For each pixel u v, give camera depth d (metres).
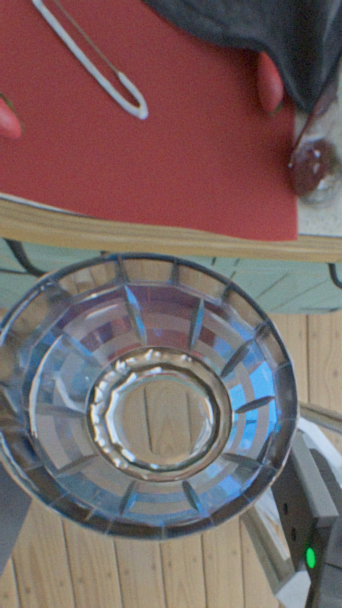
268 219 0.413
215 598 1.478
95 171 0.363
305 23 0.379
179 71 0.371
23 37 0.346
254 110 0.391
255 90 0.389
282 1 0.382
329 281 0.754
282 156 0.405
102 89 0.358
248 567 1.494
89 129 0.358
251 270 0.644
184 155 0.380
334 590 0.074
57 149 0.355
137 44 0.362
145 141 0.370
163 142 0.373
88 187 0.363
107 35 0.357
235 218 0.403
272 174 0.406
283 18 0.383
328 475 0.109
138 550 1.354
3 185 0.349
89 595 1.335
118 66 0.359
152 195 0.378
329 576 0.076
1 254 0.554
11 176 0.350
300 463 0.104
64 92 0.353
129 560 1.351
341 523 0.088
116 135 0.363
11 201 0.356
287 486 0.108
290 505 0.105
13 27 0.345
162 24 0.365
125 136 0.365
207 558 1.436
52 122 0.352
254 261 0.586
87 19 0.353
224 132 0.386
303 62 0.385
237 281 0.730
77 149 0.358
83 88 0.355
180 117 0.375
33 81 0.348
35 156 0.352
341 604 0.066
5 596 1.259
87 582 1.324
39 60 0.348
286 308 1.131
